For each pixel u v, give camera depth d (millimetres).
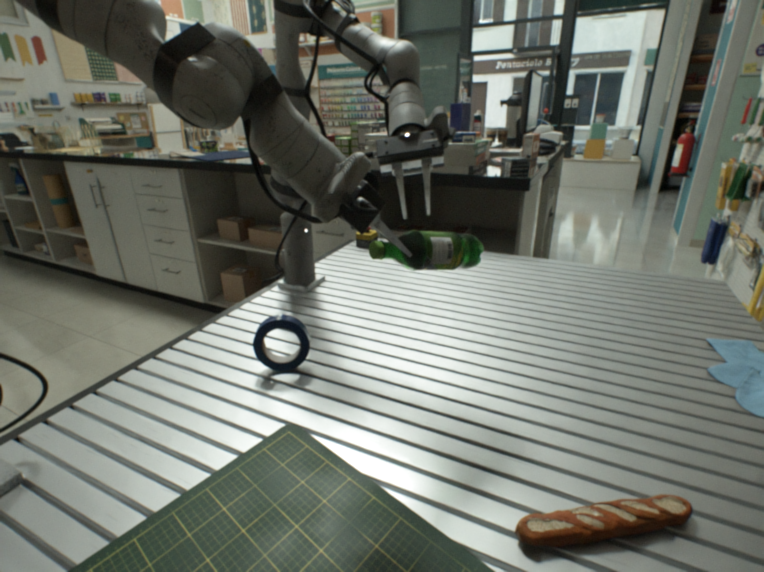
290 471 628
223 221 2657
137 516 566
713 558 498
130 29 375
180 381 849
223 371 879
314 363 913
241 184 2923
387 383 840
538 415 734
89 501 589
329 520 552
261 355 855
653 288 1230
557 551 514
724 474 612
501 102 3208
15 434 721
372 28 8391
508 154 2179
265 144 458
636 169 6717
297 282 1265
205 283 2841
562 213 5482
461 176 1716
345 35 852
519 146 2485
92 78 8267
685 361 879
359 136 2042
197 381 848
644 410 741
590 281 1288
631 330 1004
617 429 707
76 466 649
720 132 3713
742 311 1084
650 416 727
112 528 550
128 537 535
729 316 1060
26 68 7321
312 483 607
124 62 396
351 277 1357
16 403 2066
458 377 843
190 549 519
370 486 600
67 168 3092
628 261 3759
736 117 3632
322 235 2189
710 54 6036
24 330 2771
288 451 665
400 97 763
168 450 681
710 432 689
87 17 367
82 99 8058
